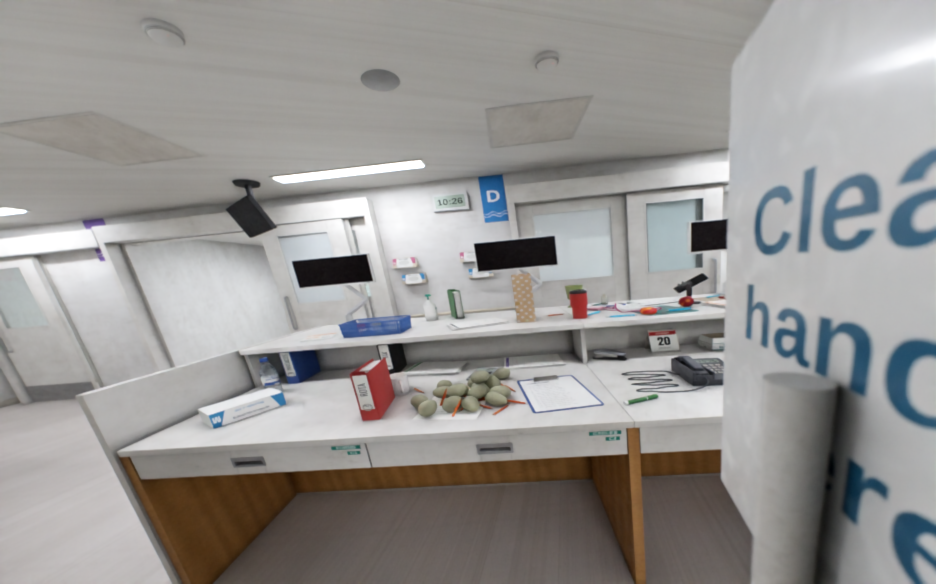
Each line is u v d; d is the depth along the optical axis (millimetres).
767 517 144
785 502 136
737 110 195
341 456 993
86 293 3692
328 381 1563
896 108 94
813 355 140
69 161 2099
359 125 1970
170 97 1538
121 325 3774
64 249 3418
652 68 1655
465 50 1399
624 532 1127
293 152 2269
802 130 137
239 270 5899
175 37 1156
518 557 1224
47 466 2294
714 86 1889
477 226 3319
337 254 3320
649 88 1846
